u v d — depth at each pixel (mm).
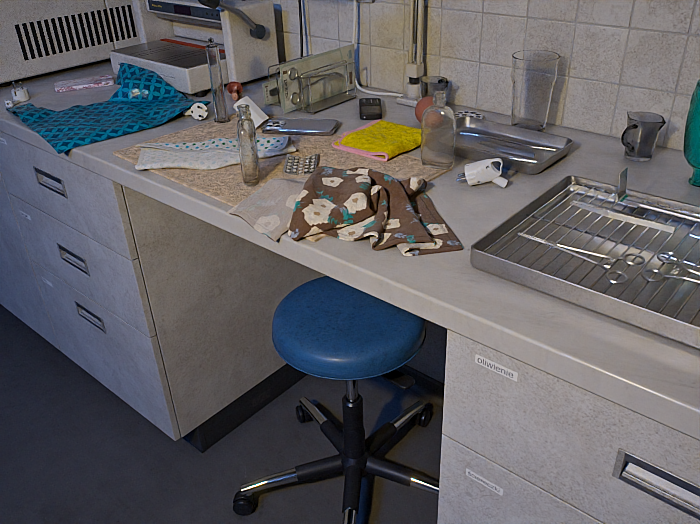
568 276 788
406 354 1293
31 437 1850
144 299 1461
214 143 1235
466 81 1413
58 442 1830
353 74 1558
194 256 1532
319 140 1277
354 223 957
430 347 1814
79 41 1799
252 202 1015
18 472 1741
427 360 1845
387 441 1684
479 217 979
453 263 866
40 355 2173
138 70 1621
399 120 1376
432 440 1791
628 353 695
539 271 786
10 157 1621
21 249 1864
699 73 1107
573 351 701
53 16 1726
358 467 1571
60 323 1908
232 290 1666
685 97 1137
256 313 1765
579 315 757
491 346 763
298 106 1450
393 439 1799
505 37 1312
